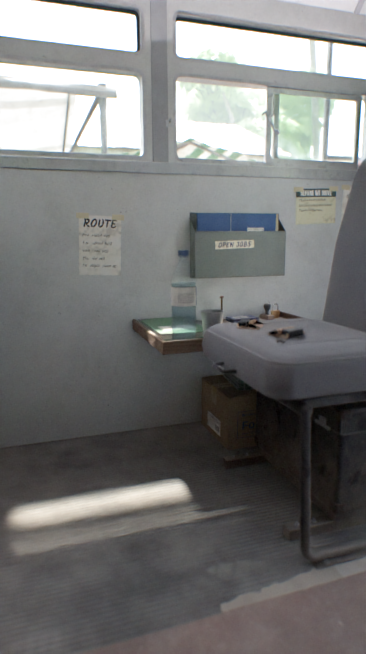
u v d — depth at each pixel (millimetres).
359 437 1141
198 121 24662
